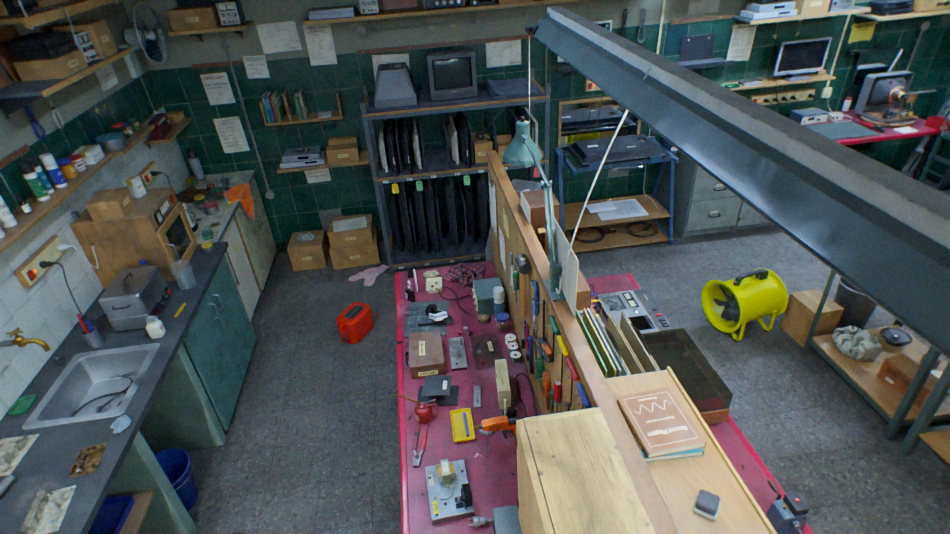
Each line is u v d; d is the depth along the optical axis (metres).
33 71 2.737
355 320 3.963
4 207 2.470
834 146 0.848
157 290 3.008
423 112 4.107
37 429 2.378
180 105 4.415
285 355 3.987
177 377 3.003
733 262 4.632
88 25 3.057
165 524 2.726
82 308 3.075
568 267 1.684
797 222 0.820
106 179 3.471
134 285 2.881
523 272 2.075
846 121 5.002
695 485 1.273
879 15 4.577
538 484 1.211
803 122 4.967
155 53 4.192
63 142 3.108
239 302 3.841
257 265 4.540
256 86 4.412
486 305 2.830
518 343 2.670
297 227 5.133
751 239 4.921
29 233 2.747
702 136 1.081
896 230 0.697
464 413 2.282
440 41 4.412
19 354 2.585
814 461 2.985
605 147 4.588
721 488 1.263
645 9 4.474
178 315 3.016
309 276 4.865
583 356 1.542
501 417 2.082
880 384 3.221
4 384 2.478
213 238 3.748
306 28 4.230
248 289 4.325
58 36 2.788
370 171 4.929
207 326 3.260
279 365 3.900
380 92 4.120
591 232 5.128
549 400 2.033
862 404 3.291
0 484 2.089
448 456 2.129
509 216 2.450
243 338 3.831
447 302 2.971
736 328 3.679
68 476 2.159
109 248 3.156
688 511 1.221
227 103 4.452
